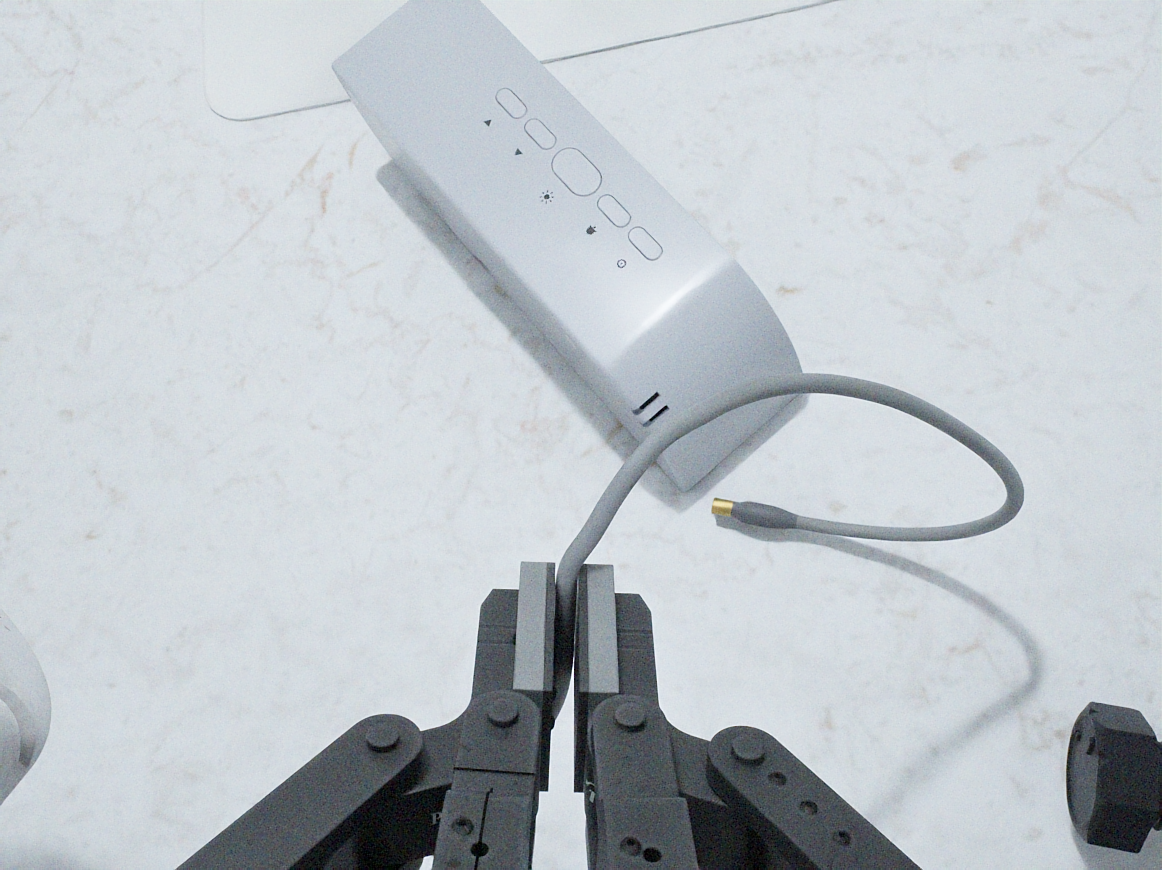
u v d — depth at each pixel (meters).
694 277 0.375
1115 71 0.425
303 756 0.395
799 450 0.400
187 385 0.447
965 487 0.387
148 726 0.407
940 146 0.427
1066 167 0.416
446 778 0.197
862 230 0.422
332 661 0.403
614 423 0.414
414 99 0.414
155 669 0.413
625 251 0.382
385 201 0.458
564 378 0.423
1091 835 0.332
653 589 0.393
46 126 0.495
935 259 0.414
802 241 0.424
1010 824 0.354
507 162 0.400
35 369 0.459
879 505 0.390
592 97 0.458
